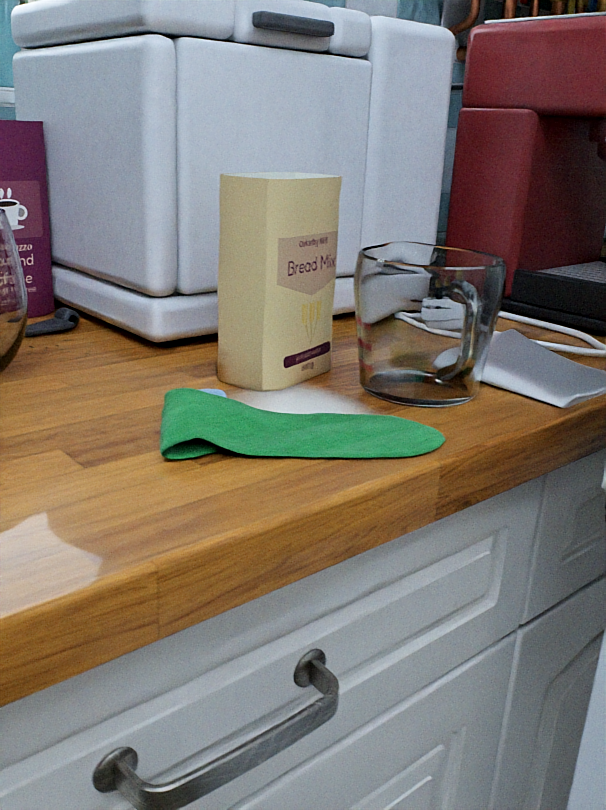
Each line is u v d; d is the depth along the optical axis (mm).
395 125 744
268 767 462
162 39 570
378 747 537
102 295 690
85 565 333
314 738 484
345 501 406
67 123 680
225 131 624
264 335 545
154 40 567
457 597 549
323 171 702
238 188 522
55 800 361
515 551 586
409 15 1148
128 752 379
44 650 309
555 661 695
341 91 689
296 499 401
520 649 641
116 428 483
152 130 585
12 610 300
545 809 788
